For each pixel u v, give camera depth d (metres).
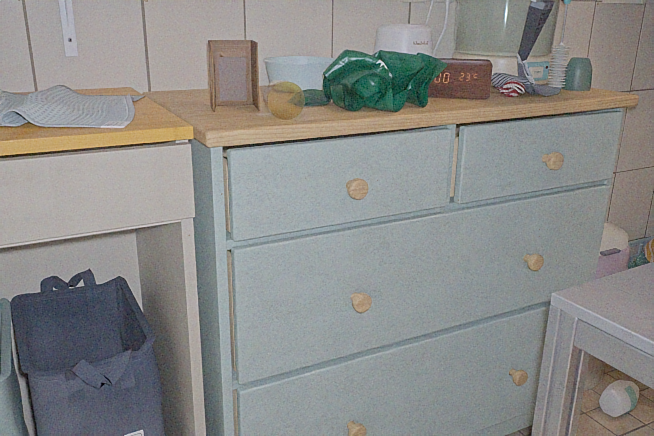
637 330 0.691
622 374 1.820
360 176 1.023
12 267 1.205
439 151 1.083
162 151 0.857
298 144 0.956
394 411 1.227
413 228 1.109
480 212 1.172
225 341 1.019
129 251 1.302
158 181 0.867
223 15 1.261
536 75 1.314
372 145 1.016
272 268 0.999
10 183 0.782
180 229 0.933
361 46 1.425
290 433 1.121
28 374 0.952
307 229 1.009
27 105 0.855
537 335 1.361
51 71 1.149
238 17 1.276
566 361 0.773
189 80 1.269
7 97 1.044
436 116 1.051
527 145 1.176
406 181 1.070
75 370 0.932
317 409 1.133
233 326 1.048
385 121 1.007
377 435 1.225
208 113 1.012
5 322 1.088
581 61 1.757
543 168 1.214
